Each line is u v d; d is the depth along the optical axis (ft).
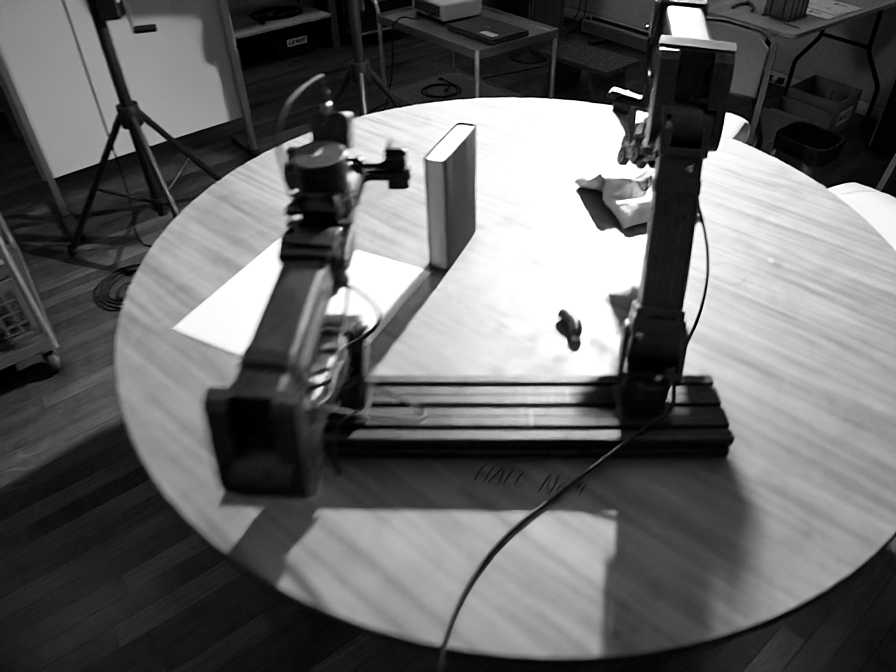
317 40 15.115
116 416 6.259
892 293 3.655
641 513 2.626
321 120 2.471
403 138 5.214
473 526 2.601
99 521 5.351
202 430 2.992
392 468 2.821
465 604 2.357
